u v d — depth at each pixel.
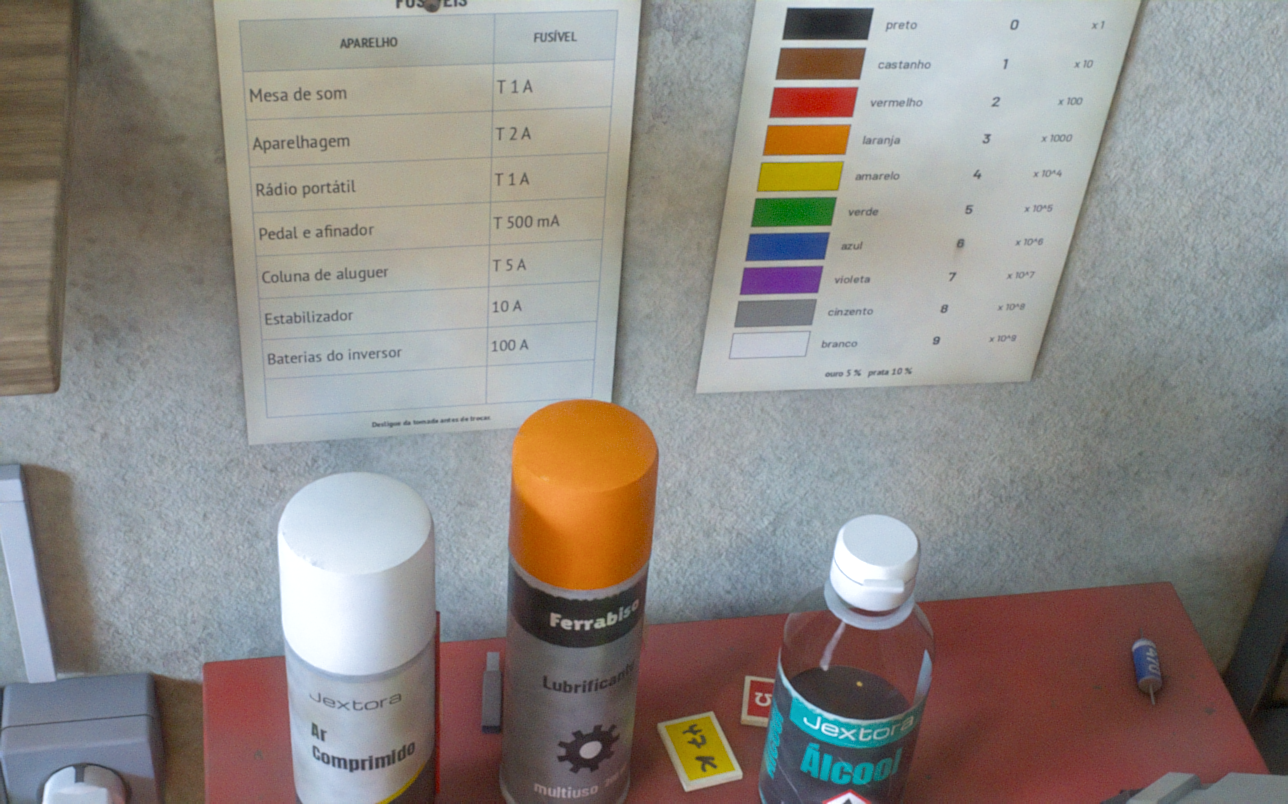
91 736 0.877
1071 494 0.941
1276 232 0.857
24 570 0.840
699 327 0.834
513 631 0.732
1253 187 0.839
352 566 0.636
